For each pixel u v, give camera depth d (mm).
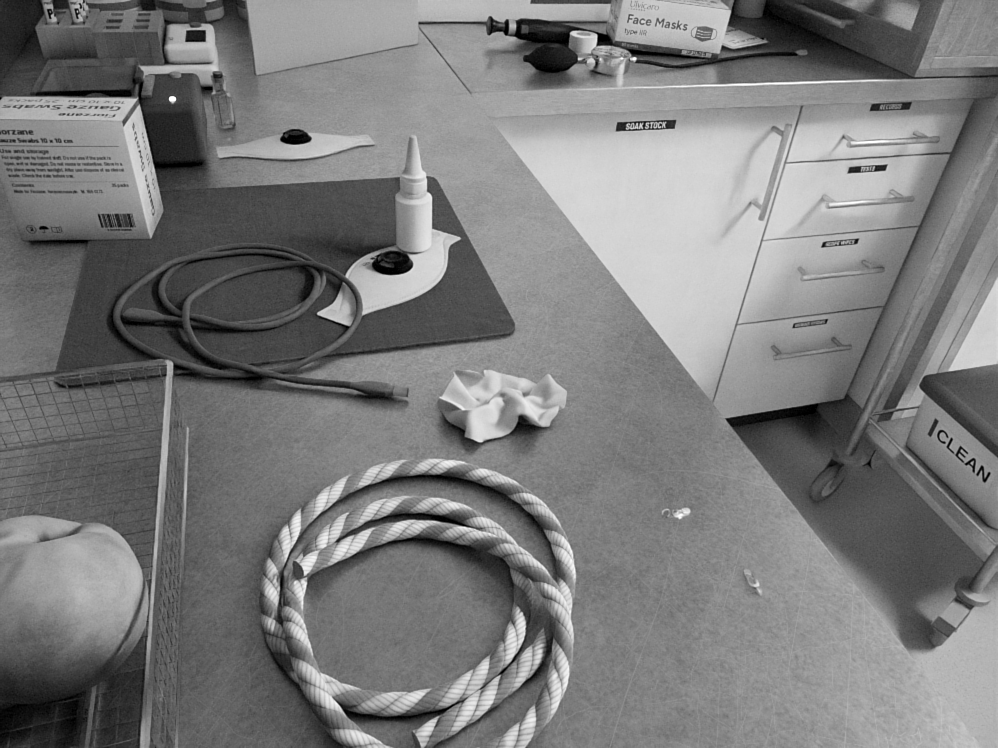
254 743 352
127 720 357
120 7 1270
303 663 362
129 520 450
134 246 697
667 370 603
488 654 396
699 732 370
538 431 536
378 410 543
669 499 492
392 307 644
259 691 372
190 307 625
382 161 895
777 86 1261
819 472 1835
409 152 655
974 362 1926
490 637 404
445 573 435
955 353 1695
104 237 701
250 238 723
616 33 1312
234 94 1044
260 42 1093
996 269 1562
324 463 498
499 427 530
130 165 664
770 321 1653
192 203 772
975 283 1572
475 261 716
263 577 414
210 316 617
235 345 588
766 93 1263
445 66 1210
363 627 404
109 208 684
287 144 896
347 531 448
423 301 655
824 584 446
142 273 661
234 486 477
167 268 659
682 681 391
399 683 380
